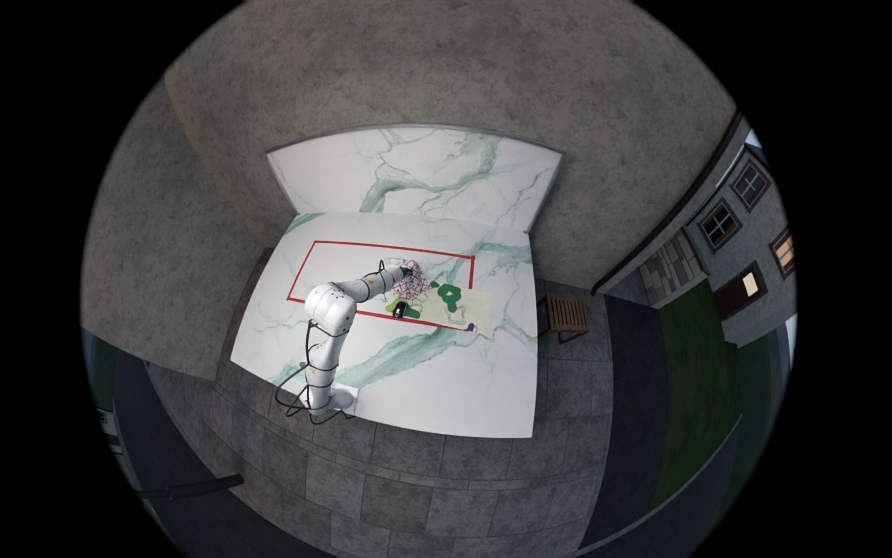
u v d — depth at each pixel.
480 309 1.064
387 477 1.289
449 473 1.327
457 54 0.472
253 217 1.692
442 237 1.268
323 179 1.085
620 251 1.412
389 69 0.564
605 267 1.673
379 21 0.267
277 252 1.219
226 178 1.082
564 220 1.343
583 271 1.833
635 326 1.914
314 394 0.497
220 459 0.991
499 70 0.522
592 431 1.421
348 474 1.266
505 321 1.041
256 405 1.424
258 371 0.859
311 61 0.413
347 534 0.938
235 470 0.996
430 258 1.195
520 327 1.028
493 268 1.178
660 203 0.804
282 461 1.214
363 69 0.546
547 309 1.501
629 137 0.560
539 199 1.049
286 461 1.223
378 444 1.419
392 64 0.535
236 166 0.994
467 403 0.867
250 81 0.349
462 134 0.782
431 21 0.290
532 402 0.864
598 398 1.566
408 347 0.973
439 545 0.956
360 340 0.978
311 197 1.231
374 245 1.231
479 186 1.065
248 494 0.891
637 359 1.724
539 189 0.985
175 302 0.892
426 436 1.471
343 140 0.830
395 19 0.268
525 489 1.225
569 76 0.423
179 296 0.946
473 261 1.194
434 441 1.454
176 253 0.831
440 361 0.949
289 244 1.248
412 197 1.212
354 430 1.456
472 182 1.048
